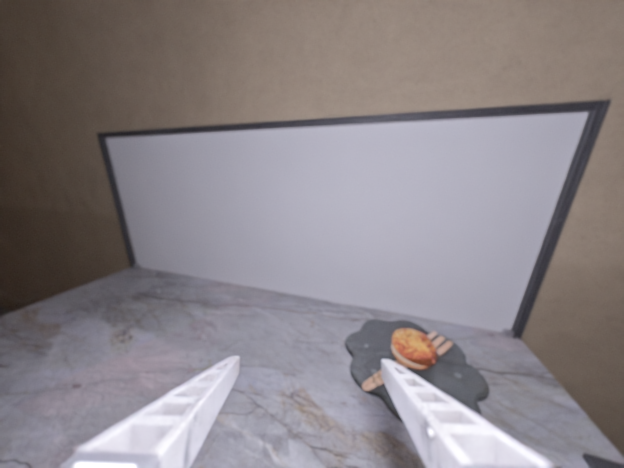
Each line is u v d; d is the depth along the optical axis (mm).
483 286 640
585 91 522
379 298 750
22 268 1723
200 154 801
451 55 579
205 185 833
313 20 653
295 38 681
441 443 64
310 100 718
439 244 644
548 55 524
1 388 476
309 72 696
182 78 838
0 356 557
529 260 587
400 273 703
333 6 628
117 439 65
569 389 720
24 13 991
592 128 468
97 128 1050
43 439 386
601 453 374
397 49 610
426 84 612
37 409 434
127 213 1008
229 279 934
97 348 586
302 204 737
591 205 576
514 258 596
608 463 352
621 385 670
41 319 697
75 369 523
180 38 796
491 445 66
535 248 576
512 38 535
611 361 661
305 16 656
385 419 423
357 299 777
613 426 710
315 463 358
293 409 439
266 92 755
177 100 872
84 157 1136
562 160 511
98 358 554
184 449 68
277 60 715
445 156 578
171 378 503
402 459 364
